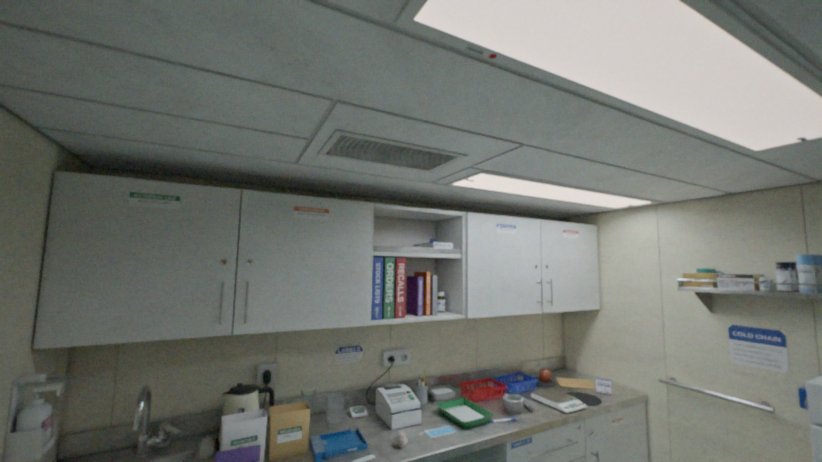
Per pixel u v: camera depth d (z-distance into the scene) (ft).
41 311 3.646
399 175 4.975
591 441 6.073
